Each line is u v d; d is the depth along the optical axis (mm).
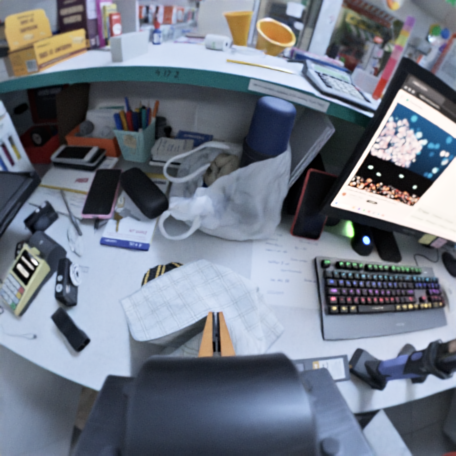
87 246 415
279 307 405
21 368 400
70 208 443
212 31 2525
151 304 364
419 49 2728
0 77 299
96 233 437
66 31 368
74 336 282
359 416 424
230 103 618
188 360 56
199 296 375
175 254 440
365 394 311
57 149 521
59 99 438
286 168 392
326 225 536
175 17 1493
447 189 341
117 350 311
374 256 519
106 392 57
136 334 311
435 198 368
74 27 364
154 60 338
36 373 462
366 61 3268
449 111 223
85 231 435
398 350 368
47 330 297
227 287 401
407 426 781
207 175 445
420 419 798
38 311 312
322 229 499
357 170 359
